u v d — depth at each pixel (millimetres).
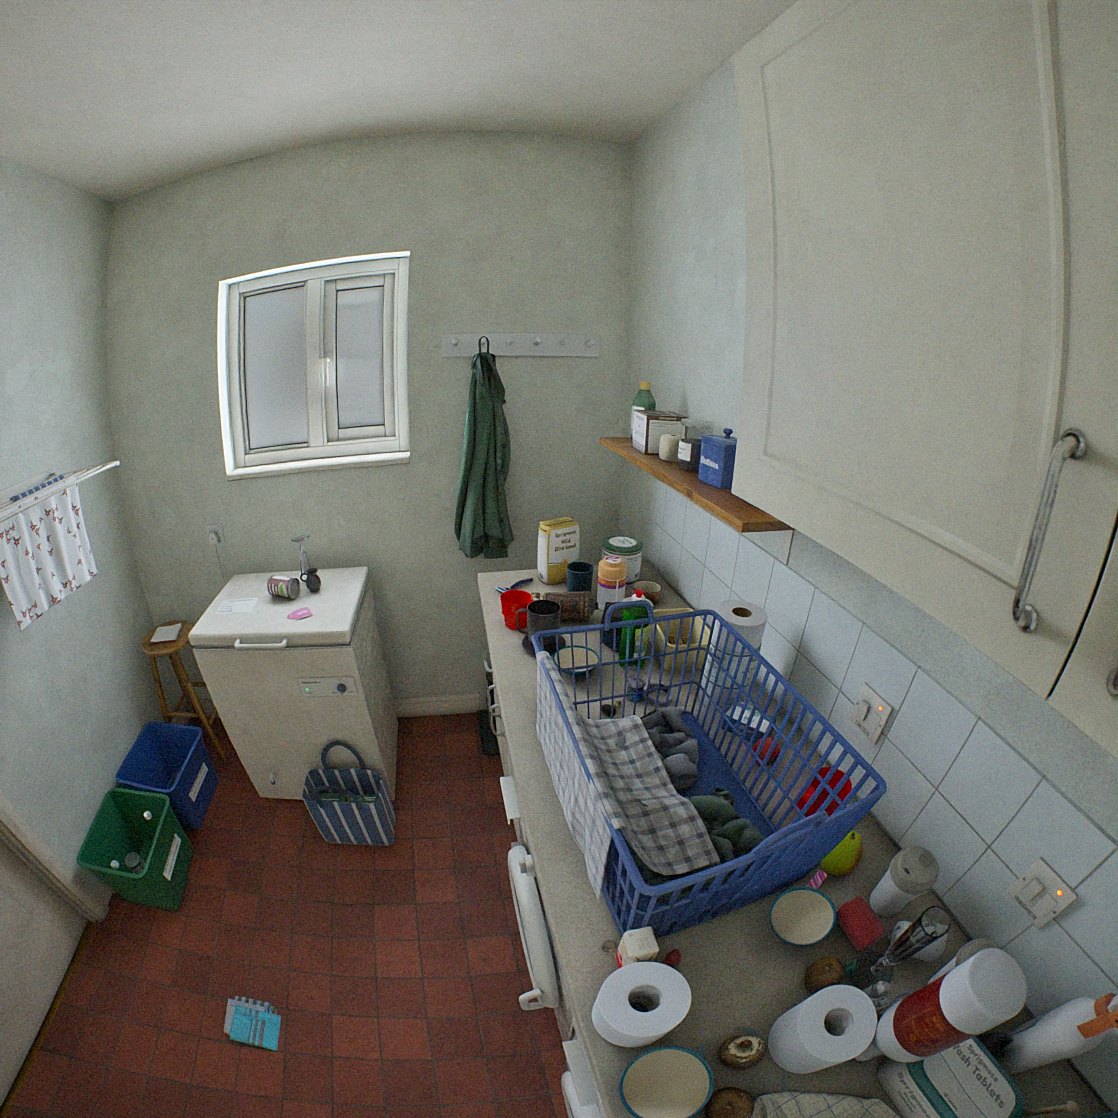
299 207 1289
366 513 1830
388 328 1686
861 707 729
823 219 364
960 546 286
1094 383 148
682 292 1317
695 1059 307
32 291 706
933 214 234
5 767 608
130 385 1335
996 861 378
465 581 2037
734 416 1150
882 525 378
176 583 1706
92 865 761
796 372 471
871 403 370
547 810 756
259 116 853
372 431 1828
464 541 1821
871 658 728
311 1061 633
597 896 557
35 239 641
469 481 1717
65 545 835
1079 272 134
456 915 1258
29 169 505
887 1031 231
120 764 1225
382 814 1443
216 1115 390
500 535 1797
